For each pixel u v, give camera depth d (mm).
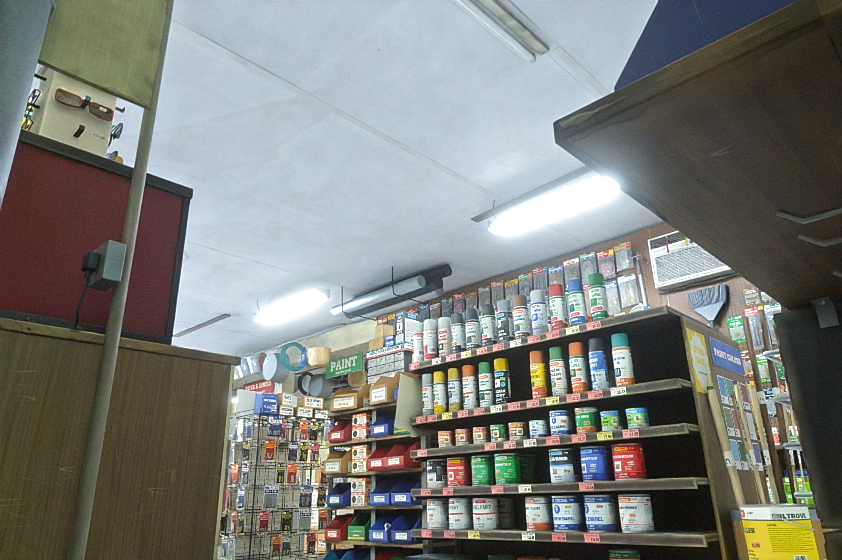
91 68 1226
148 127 1380
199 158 4045
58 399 1168
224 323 7735
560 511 2226
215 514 1331
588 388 2305
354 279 6305
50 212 1294
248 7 2824
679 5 423
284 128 3741
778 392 2106
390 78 3320
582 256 5561
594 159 423
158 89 1425
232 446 3786
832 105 369
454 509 2570
